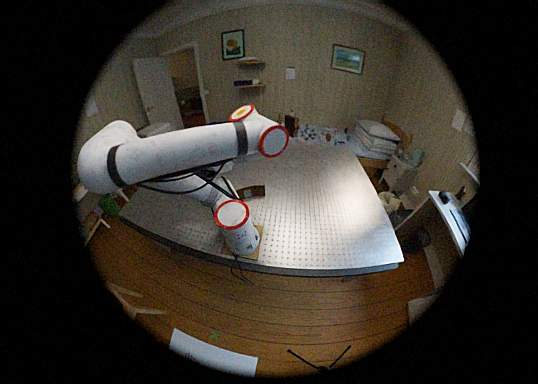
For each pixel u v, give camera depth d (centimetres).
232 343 52.3
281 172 92.8
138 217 57.8
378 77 166.1
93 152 11.3
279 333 61.2
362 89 187.5
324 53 162.9
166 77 197.1
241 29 147.6
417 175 129.6
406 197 146.1
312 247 53.6
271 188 81.1
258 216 66.0
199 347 44.0
